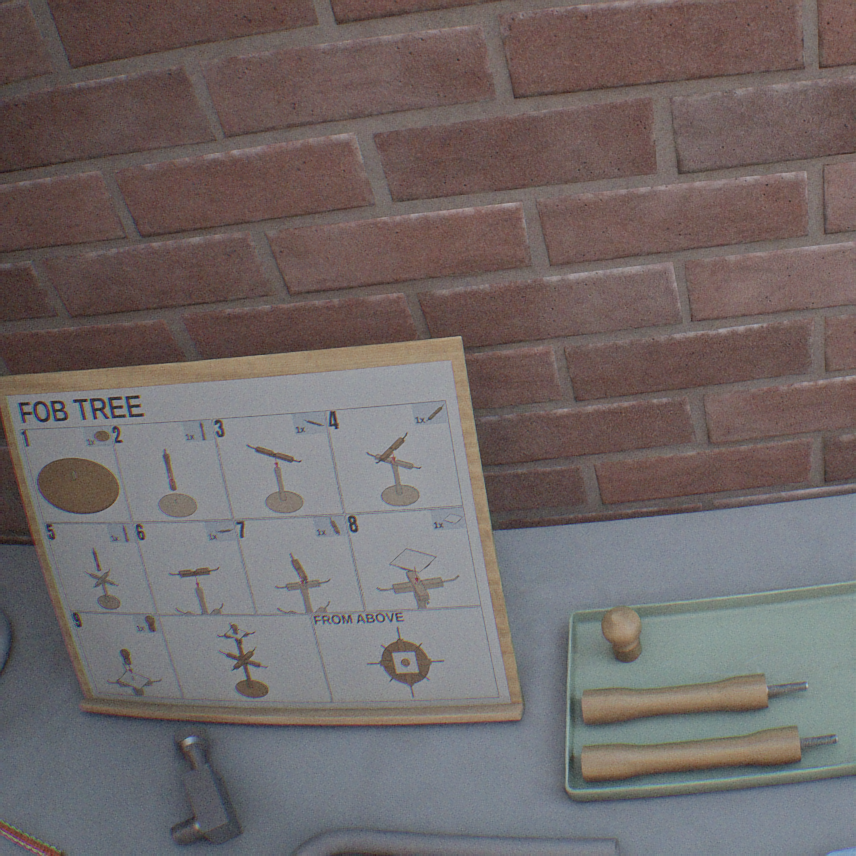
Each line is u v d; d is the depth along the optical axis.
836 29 0.668
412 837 0.645
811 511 0.905
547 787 0.696
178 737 0.704
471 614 0.741
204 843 0.648
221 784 0.686
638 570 0.866
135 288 0.755
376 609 0.740
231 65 0.652
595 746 0.697
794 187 0.740
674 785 0.672
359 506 0.729
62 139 0.672
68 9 0.615
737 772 0.694
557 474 0.911
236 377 0.717
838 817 0.657
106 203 0.707
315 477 0.726
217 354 0.802
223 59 0.650
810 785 0.682
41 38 0.625
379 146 0.698
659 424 0.878
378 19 0.644
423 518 0.731
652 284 0.784
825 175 0.737
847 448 0.912
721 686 0.732
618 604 0.837
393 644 0.743
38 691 0.760
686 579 0.854
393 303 0.781
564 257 0.764
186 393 0.718
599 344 0.819
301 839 0.658
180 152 0.690
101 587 0.737
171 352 0.799
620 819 0.671
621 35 0.660
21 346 0.786
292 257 0.747
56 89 0.649
